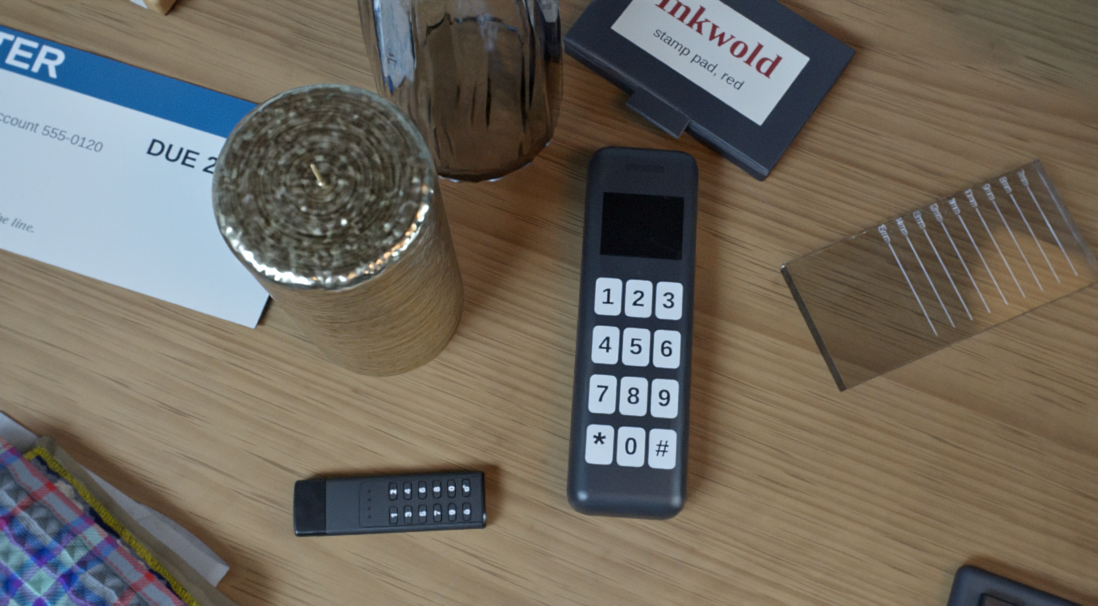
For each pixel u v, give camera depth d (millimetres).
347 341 409
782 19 505
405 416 475
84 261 488
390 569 459
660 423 448
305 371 479
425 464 470
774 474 470
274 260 340
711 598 458
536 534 463
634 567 460
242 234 342
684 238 468
